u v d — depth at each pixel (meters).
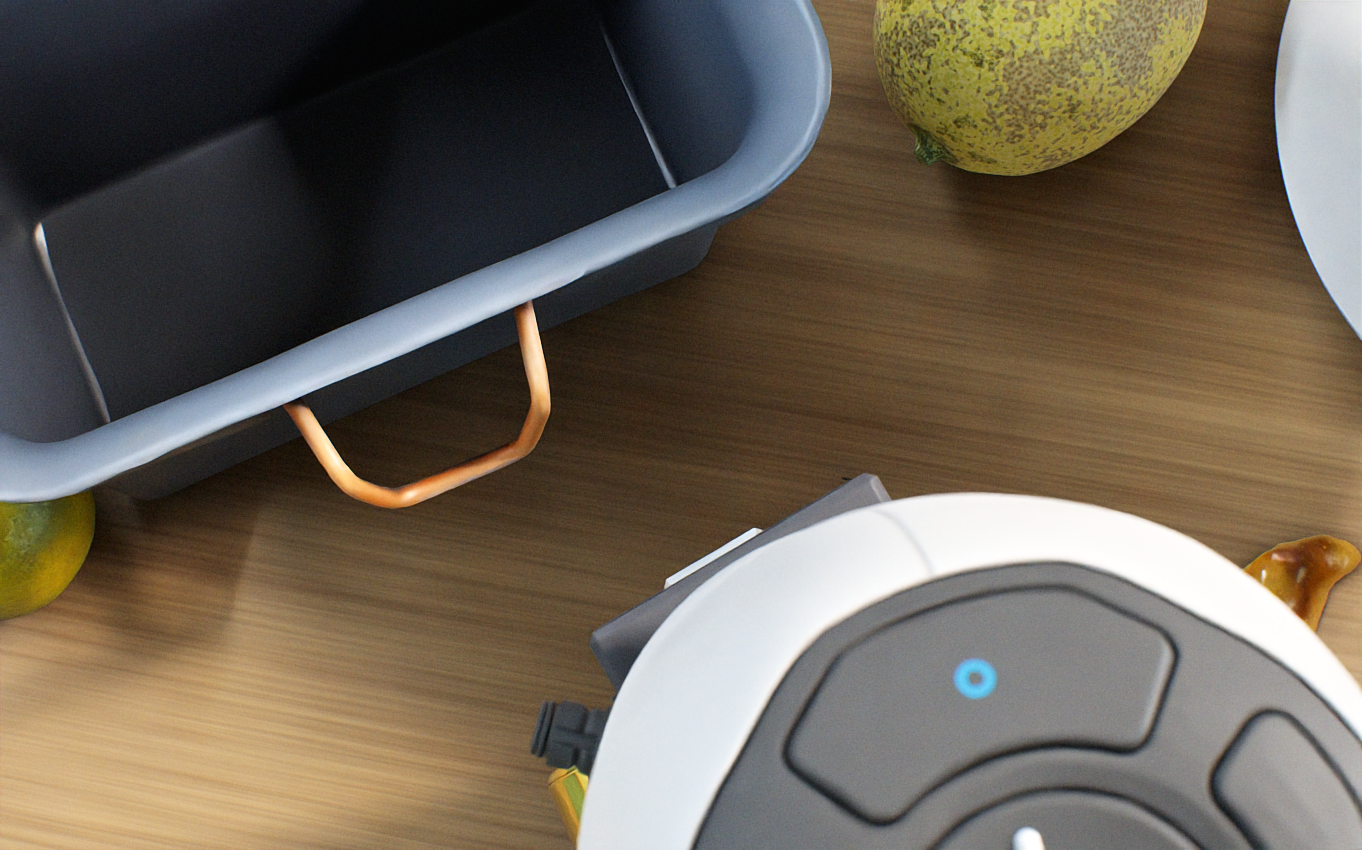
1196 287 0.709
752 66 0.594
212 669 0.691
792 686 0.245
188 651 0.692
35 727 0.689
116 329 0.706
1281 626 0.249
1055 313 0.708
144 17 0.634
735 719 0.246
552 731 0.392
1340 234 0.693
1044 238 0.712
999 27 0.652
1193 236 0.712
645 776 0.256
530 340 0.578
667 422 0.703
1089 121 0.666
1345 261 0.692
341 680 0.691
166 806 0.684
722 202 0.570
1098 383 0.704
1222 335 0.706
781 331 0.708
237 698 0.690
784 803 0.239
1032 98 0.657
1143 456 0.700
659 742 0.257
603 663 0.435
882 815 0.236
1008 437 0.701
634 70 0.708
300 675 0.691
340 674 0.691
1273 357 0.705
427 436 0.703
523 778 0.685
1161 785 0.236
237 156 0.714
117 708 0.690
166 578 0.696
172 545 0.698
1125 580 0.248
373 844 0.682
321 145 0.715
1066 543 0.253
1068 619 0.244
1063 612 0.244
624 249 0.568
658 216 0.572
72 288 0.708
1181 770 0.236
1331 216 0.694
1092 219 0.713
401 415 0.704
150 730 0.688
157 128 0.693
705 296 0.710
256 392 0.564
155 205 0.712
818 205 0.714
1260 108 0.719
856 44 0.723
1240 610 0.247
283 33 0.675
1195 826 0.235
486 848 0.682
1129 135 0.717
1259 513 0.697
